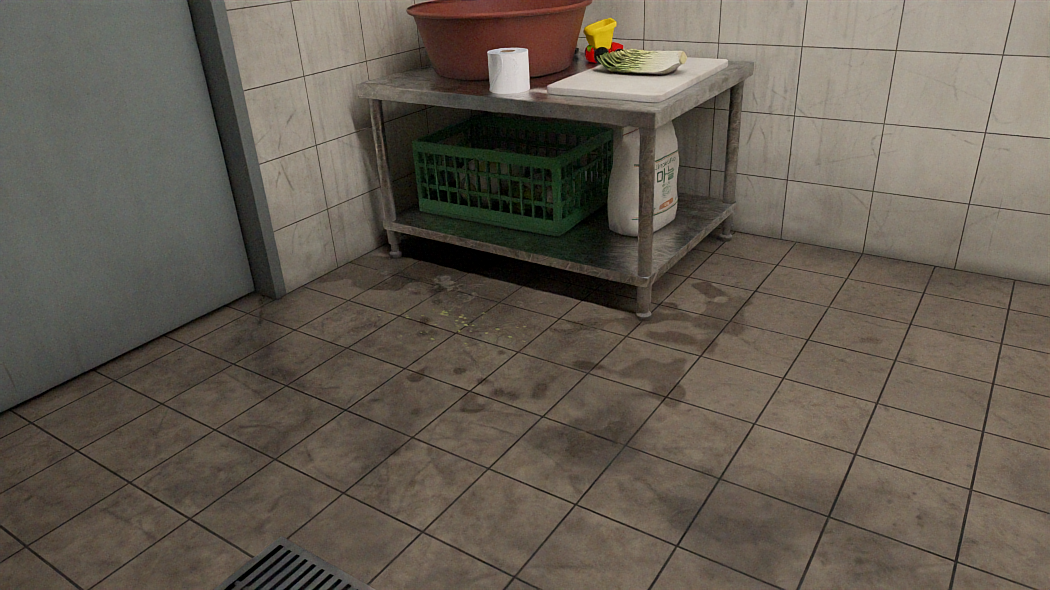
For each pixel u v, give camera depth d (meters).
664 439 1.552
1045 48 1.862
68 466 1.570
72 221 1.781
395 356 1.903
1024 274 2.088
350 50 2.266
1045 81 1.889
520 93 1.981
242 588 1.257
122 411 1.742
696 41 2.338
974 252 2.137
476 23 2.025
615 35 2.479
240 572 1.286
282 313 2.147
